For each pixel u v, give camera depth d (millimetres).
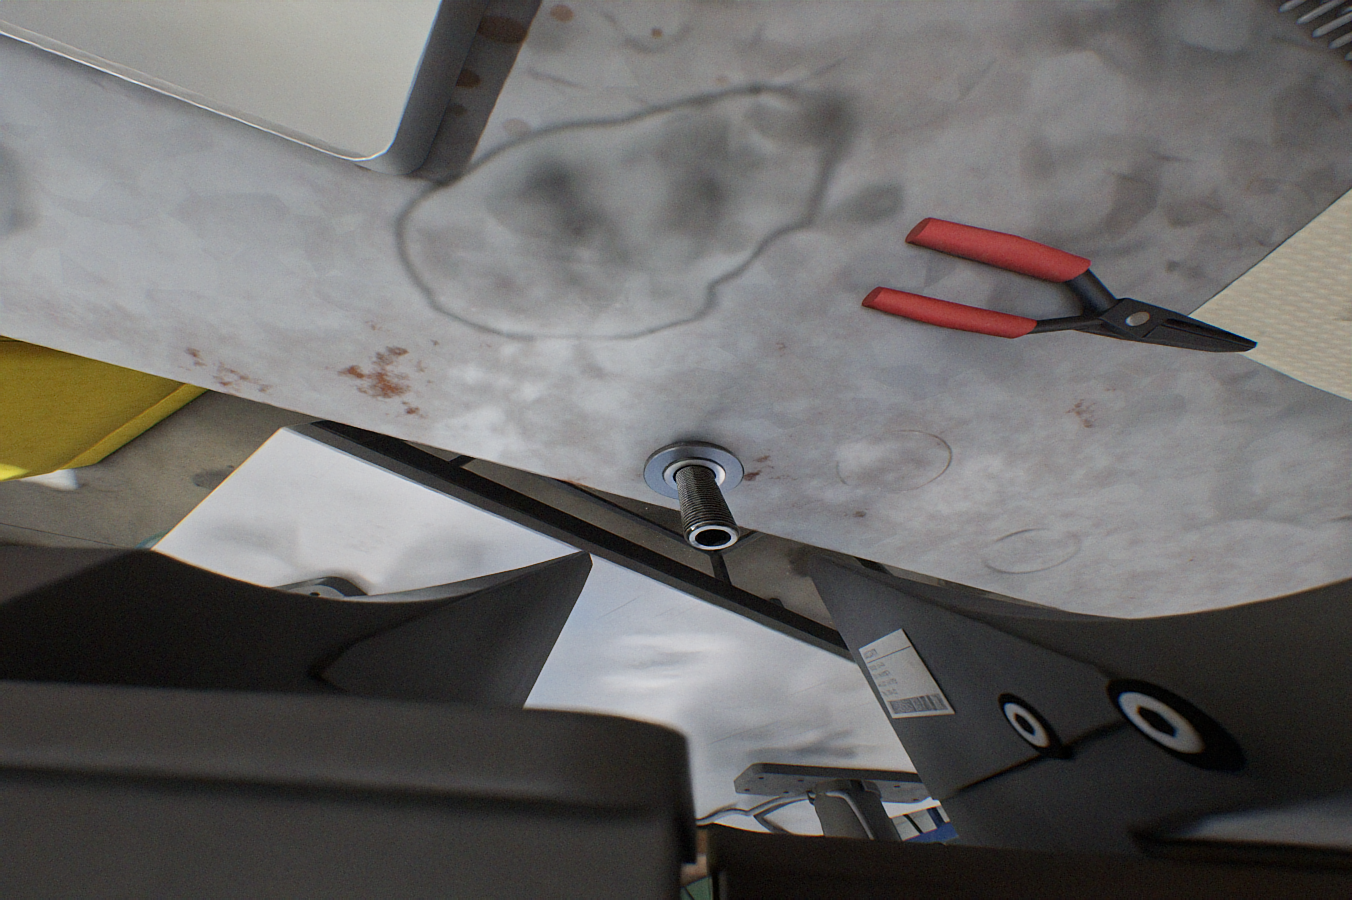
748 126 139
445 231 153
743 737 341
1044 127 140
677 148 141
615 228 153
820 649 281
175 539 219
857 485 217
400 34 120
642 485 215
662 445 203
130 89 131
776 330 174
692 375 184
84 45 120
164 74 124
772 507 224
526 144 140
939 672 62
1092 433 203
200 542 220
